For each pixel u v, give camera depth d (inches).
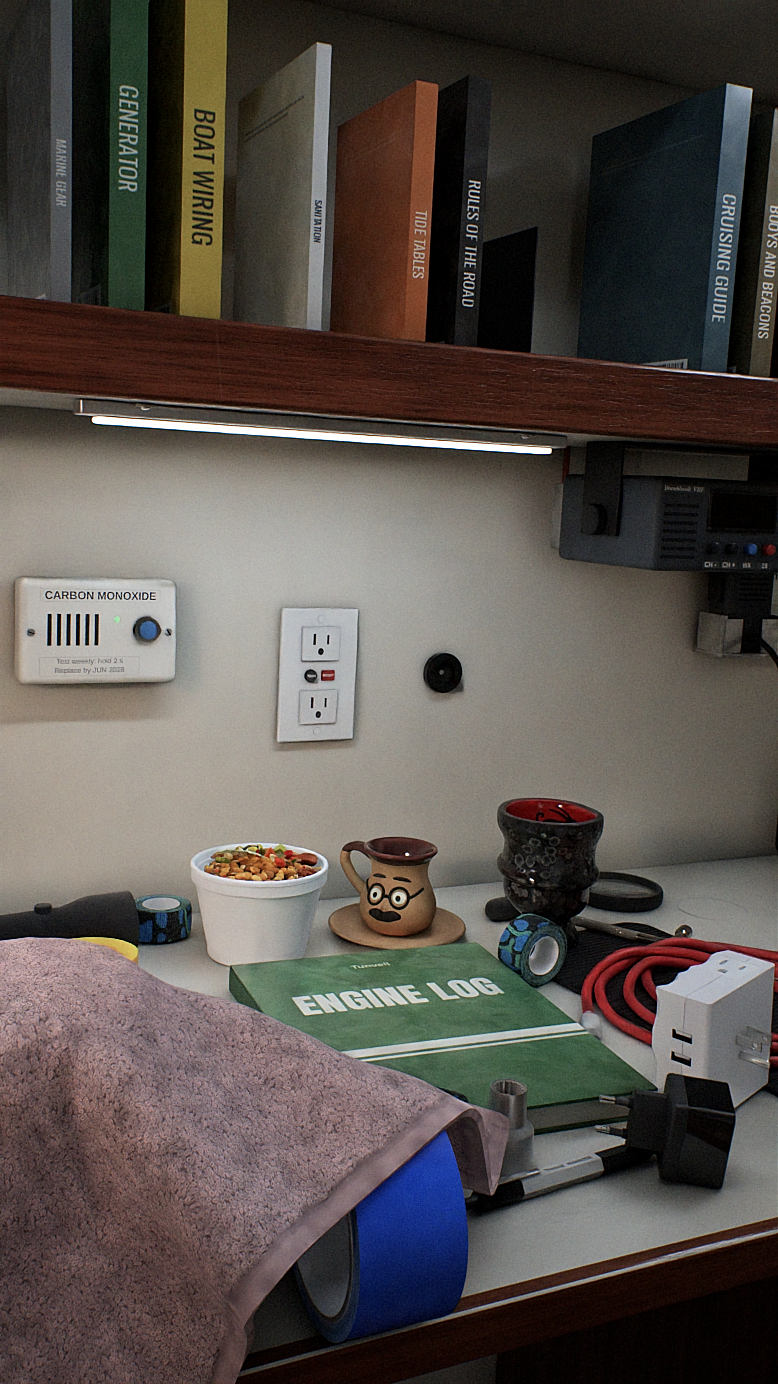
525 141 43.56
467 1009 33.93
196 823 42.18
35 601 37.70
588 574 47.33
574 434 37.12
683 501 38.75
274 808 43.30
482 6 39.16
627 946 40.98
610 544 40.51
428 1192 20.88
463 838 46.74
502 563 45.68
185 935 39.91
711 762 51.23
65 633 38.21
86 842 40.68
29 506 38.36
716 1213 26.21
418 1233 20.63
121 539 39.69
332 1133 20.85
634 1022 35.34
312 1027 32.32
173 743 41.42
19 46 32.61
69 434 38.54
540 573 46.43
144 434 39.50
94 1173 19.68
